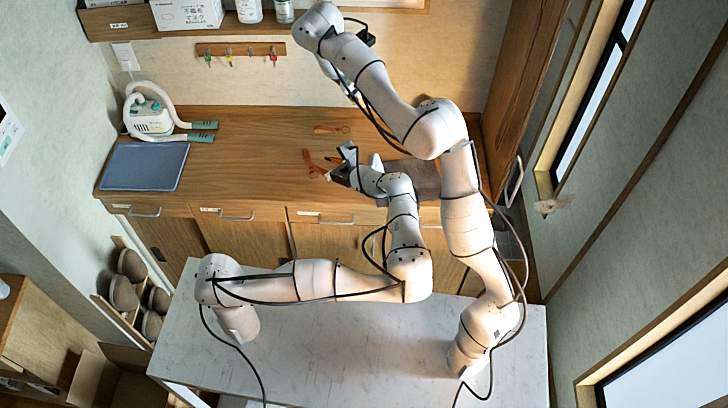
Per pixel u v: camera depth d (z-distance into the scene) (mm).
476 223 865
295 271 959
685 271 1117
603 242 1605
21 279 1348
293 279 947
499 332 932
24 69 1100
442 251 1723
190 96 1655
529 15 1144
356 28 1412
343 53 857
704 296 1057
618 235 1498
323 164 1570
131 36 1377
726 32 918
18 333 1313
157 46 1474
